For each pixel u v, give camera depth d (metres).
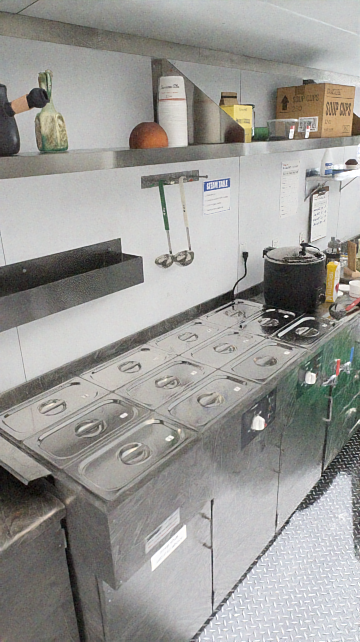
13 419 1.347
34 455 1.187
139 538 1.102
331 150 2.818
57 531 1.142
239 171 2.128
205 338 1.821
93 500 1.032
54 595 1.186
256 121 2.145
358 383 2.420
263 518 1.822
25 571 1.092
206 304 2.129
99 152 1.056
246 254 2.278
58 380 1.555
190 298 2.054
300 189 2.622
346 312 2.190
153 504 1.115
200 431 1.248
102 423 1.317
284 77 2.245
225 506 1.543
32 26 1.245
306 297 2.154
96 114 1.465
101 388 1.483
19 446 1.218
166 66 1.585
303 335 1.833
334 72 2.623
